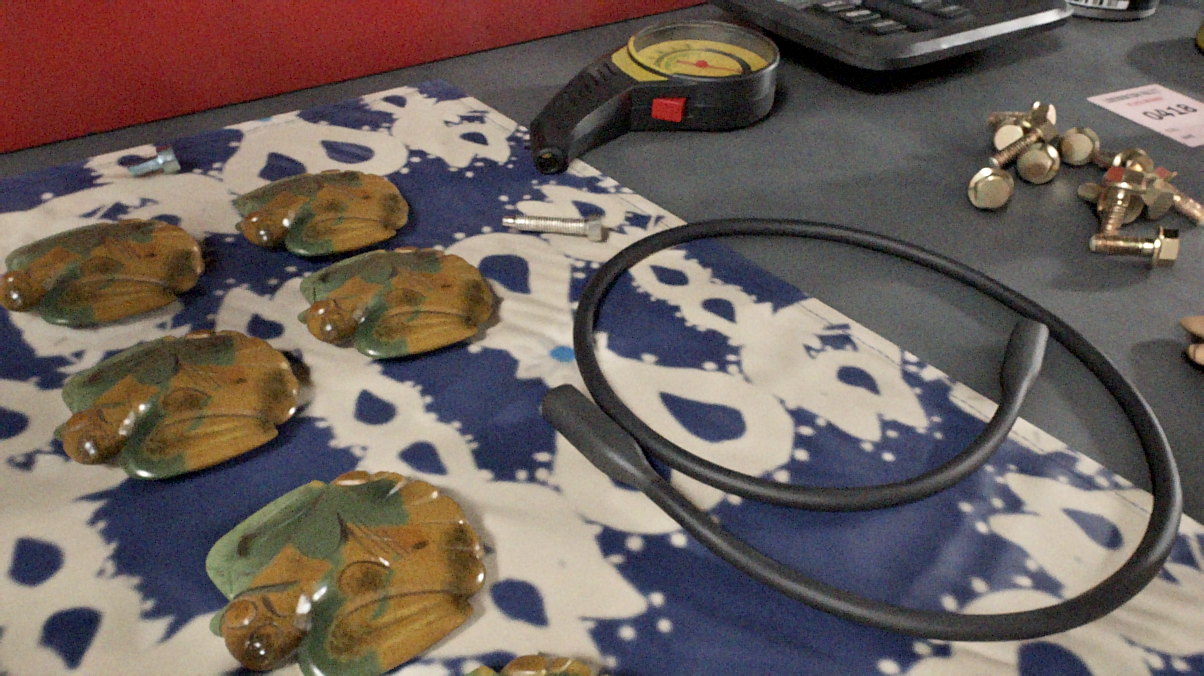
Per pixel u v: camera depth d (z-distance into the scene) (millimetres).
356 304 277
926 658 208
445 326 278
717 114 423
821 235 355
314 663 185
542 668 188
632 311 307
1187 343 321
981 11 578
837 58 466
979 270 349
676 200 374
